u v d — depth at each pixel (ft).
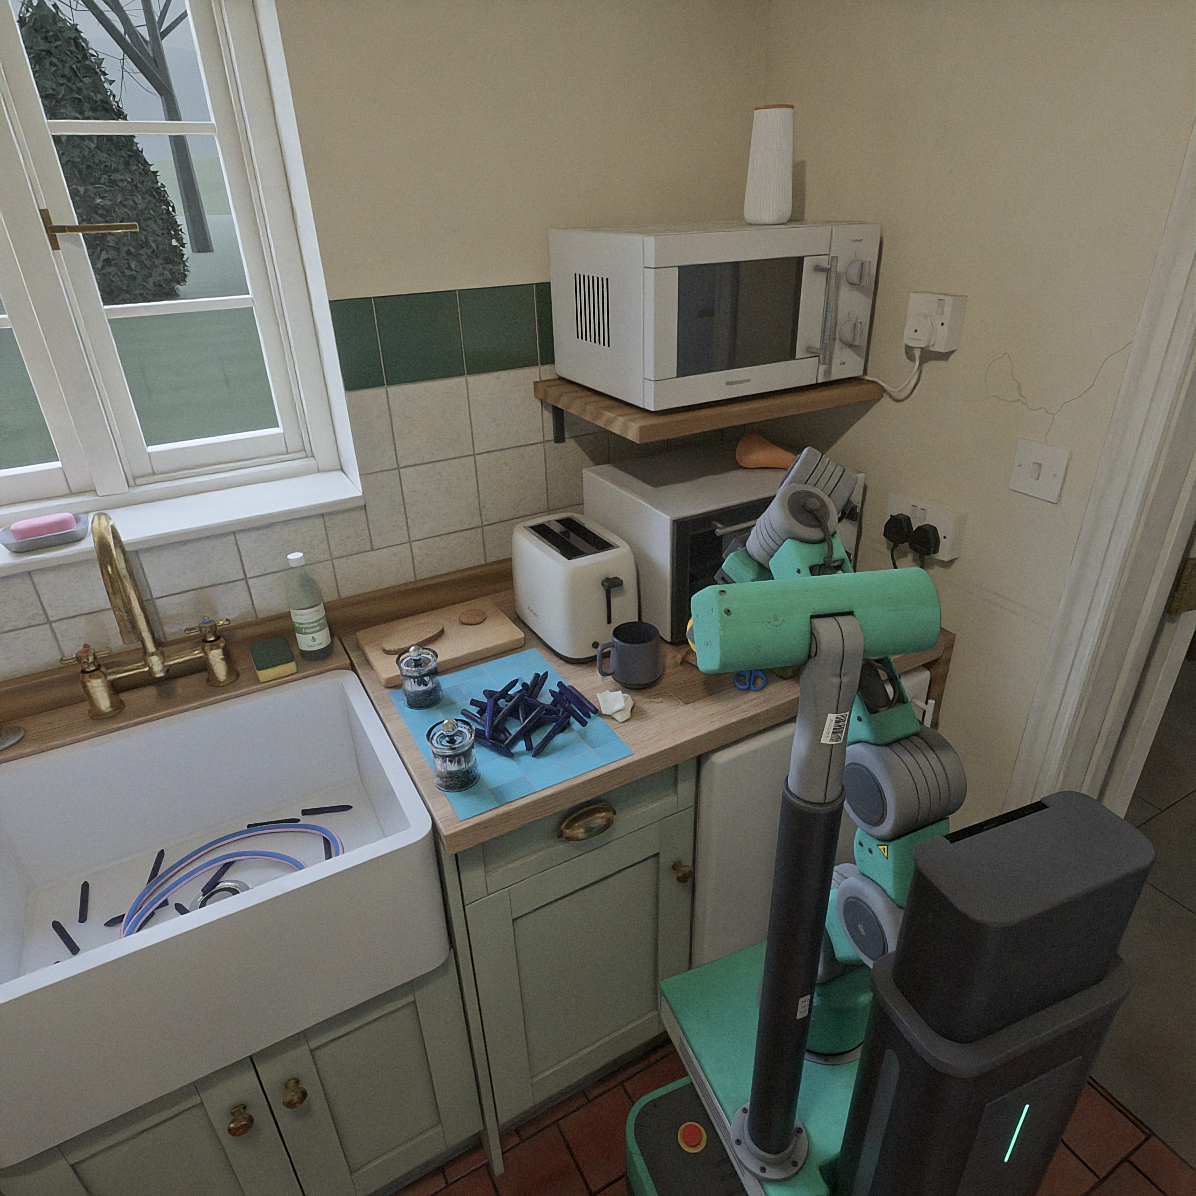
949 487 4.559
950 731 5.013
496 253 4.604
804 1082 3.223
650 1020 5.039
